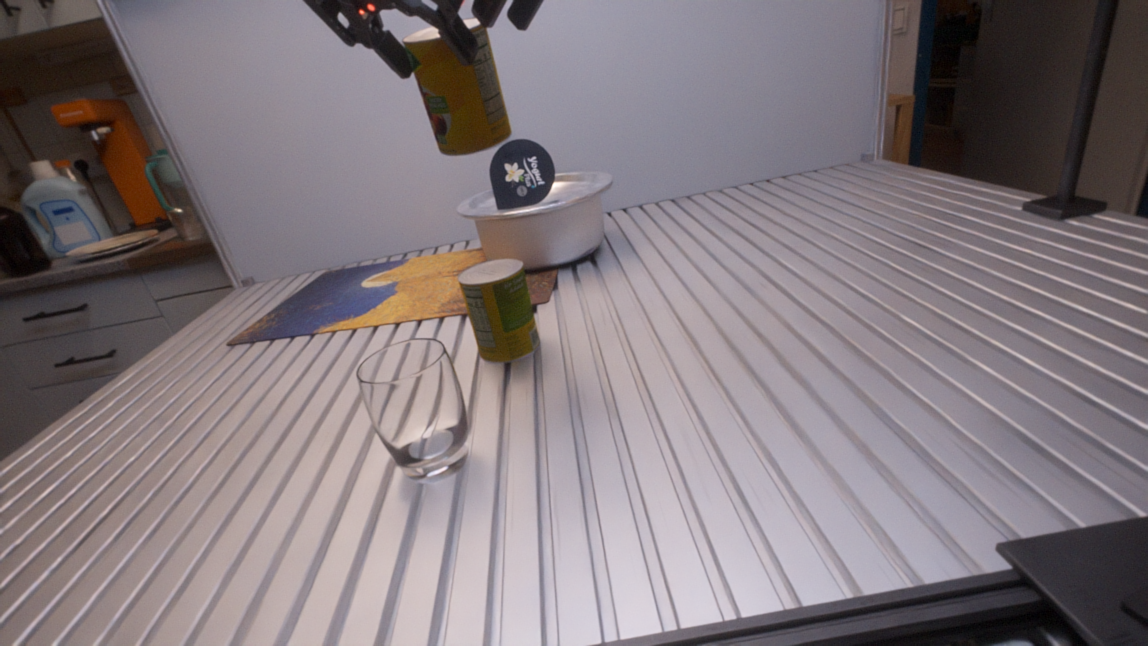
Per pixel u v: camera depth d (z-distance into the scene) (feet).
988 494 1.110
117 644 1.182
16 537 1.612
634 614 1.018
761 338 1.888
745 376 1.655
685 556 1.112
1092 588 0.822
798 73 3.467
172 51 3.204
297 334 2.701
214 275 4.721
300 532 1.397
